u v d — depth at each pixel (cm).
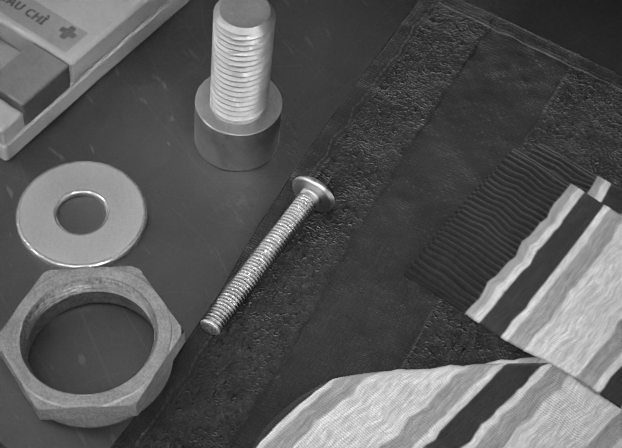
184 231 43.9
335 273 43.0
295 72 48.5
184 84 47.7
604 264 43.7
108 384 40.4
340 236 43.9
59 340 41.1
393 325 42.1
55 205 43.8
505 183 45.3
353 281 42.9
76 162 44.9
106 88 47.2
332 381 40.4
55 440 39.1
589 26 51.4
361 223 44.3
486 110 47.7
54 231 43.2
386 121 47.0
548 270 43.3
